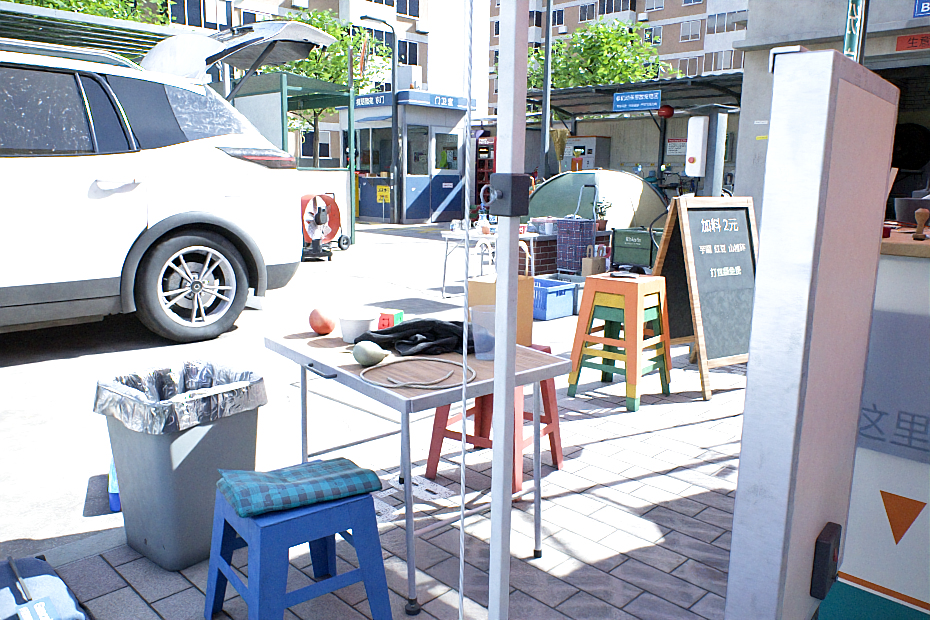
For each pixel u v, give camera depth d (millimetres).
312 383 3533
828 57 861
